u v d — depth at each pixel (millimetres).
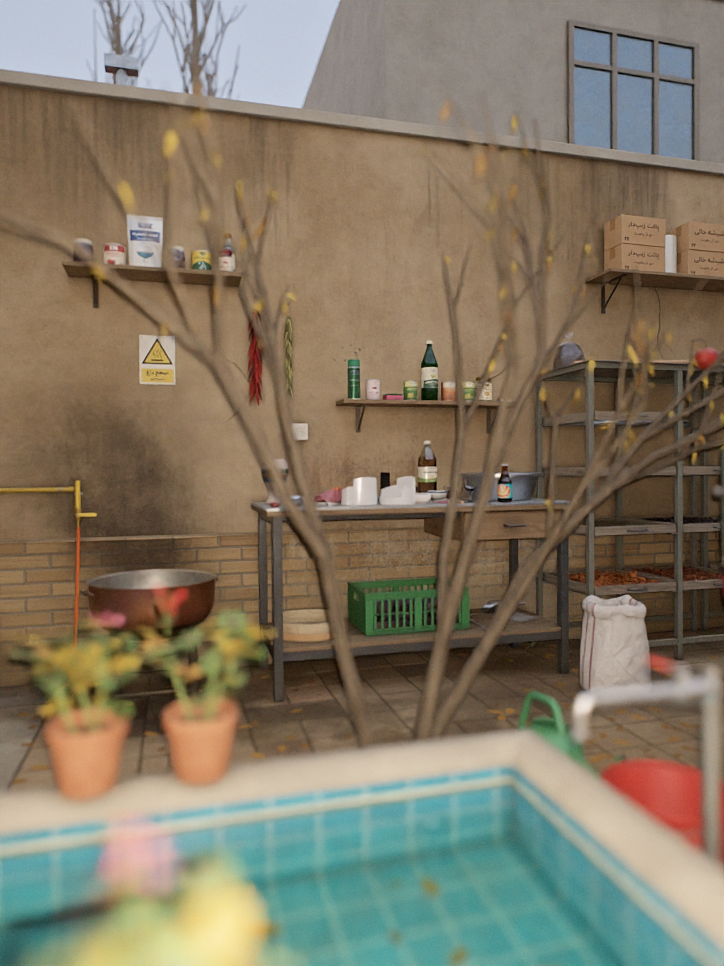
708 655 3628
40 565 3230
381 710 2837
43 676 1294
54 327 3233
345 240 3598
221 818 1349
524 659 3572
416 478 3719
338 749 2451
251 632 1419
